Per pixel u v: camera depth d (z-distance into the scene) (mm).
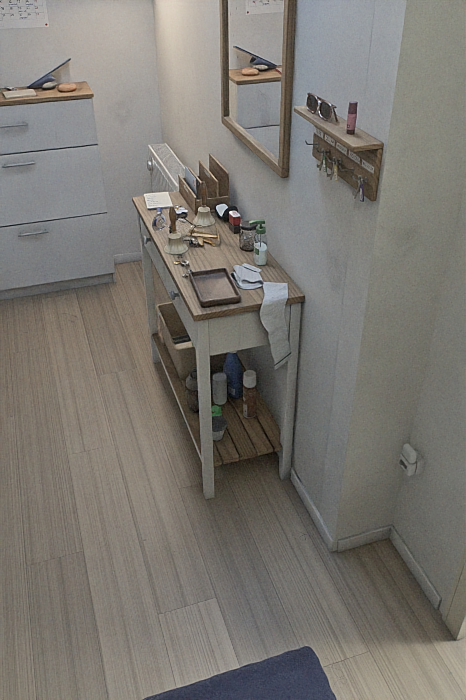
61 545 2203
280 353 2047
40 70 3160
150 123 3474
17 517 2303
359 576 2093
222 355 2654
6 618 1982
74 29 3107
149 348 3150
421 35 1250
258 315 1965
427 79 1306
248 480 2439
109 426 2692
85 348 3155
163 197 2572
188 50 2699
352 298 1662
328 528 2173
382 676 1826
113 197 3641
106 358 3086
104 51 3203
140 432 2660
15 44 3064
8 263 3401
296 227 1933
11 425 2702
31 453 2566
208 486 2326
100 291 3605
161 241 2268
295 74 1733
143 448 2584
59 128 3101
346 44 1444
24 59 3112
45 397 2850
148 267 2753
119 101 3360
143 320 3357
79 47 3158
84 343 3190
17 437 2642
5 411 2776
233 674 1829
